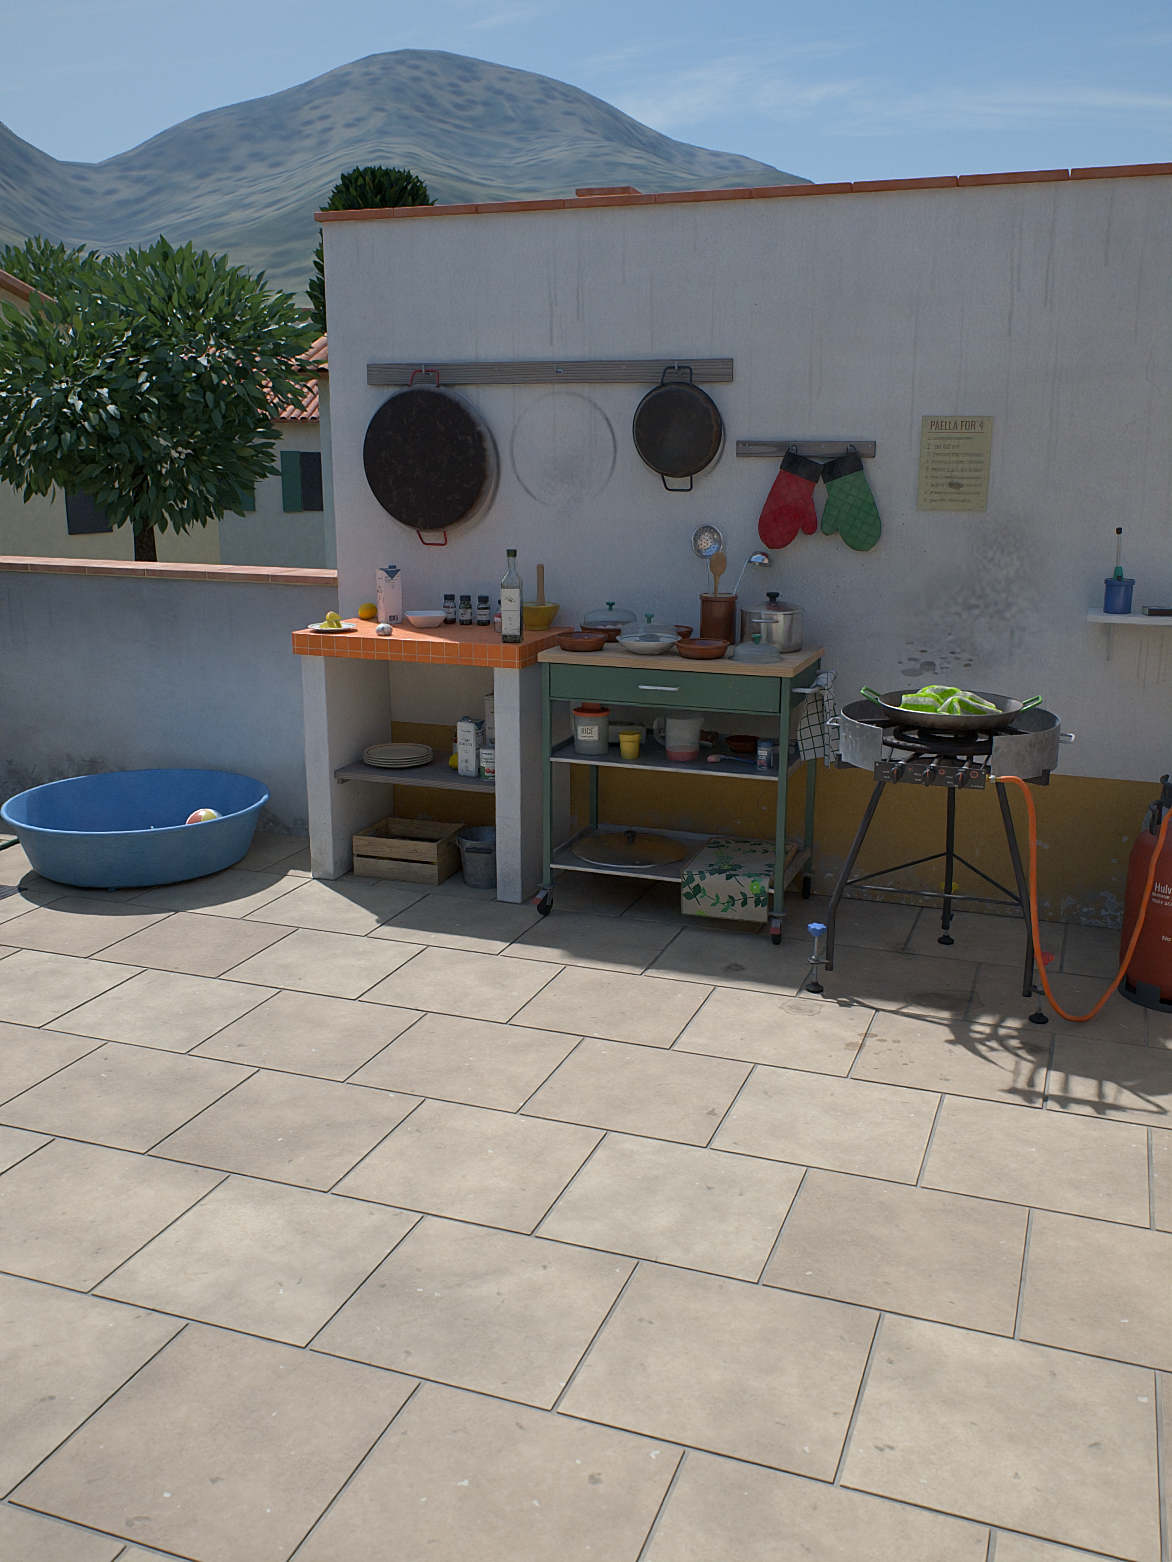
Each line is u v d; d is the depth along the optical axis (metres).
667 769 4.254
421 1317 2.452
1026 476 4.186
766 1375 2.304
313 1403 2.235
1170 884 3.682
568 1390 2.272
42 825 5.098
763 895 4.234
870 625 4.448
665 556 4.630
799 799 4.661
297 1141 3.058
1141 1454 2.132
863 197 4.167
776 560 4.504
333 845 4.817
